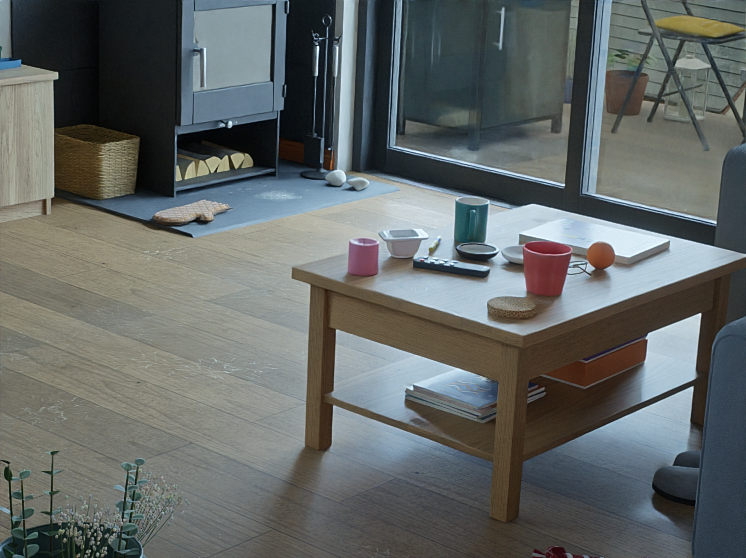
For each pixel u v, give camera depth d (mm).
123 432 3883
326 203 5976
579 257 3915
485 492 3652
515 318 3445
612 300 3602
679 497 3640
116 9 5965
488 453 3515
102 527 2420
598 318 3545
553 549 3298
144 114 5971
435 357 3561
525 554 3369
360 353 4486
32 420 3928
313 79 6302
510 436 3454
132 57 5957
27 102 5505
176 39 5797
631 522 3538
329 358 3787
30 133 5542
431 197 6179
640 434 4020
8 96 5443
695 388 4086
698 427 4081
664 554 3399
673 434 4030
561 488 3691
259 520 3464
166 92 5875
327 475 3700
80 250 5302
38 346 4422
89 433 3868
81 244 5368
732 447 2906
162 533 3385
